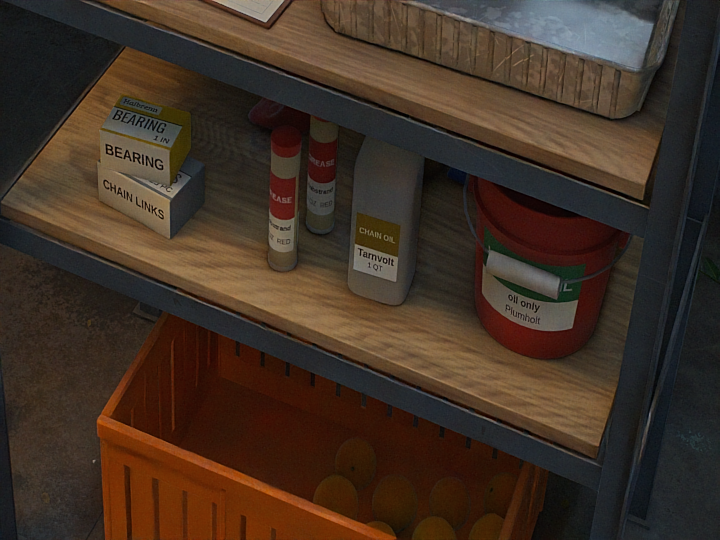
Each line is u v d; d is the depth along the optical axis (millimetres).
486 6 1768
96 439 2410
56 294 2622
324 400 2460
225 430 2440
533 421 1784
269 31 1696
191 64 1719
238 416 2464
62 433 2411
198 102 2133
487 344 1861
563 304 1800
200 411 2463
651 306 1623
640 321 1637
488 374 1826
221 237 1945
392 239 1833
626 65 1714
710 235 2905
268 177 2036
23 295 2612
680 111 1500
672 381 2250
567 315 1813
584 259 1767
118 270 1918
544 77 1634
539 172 1610
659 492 2450
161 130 1916
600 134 1626
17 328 2558
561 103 1657
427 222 2005
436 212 2021
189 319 1911
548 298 1792
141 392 2198
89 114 2090
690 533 2399
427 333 1863
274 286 1893
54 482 2343
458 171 2068
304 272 1916
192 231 1948
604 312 1921
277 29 1700
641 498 2380
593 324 1869
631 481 1701
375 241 1842
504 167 1624
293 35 1695
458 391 1806
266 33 1692
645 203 2078
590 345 1877
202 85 2160
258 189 2017
